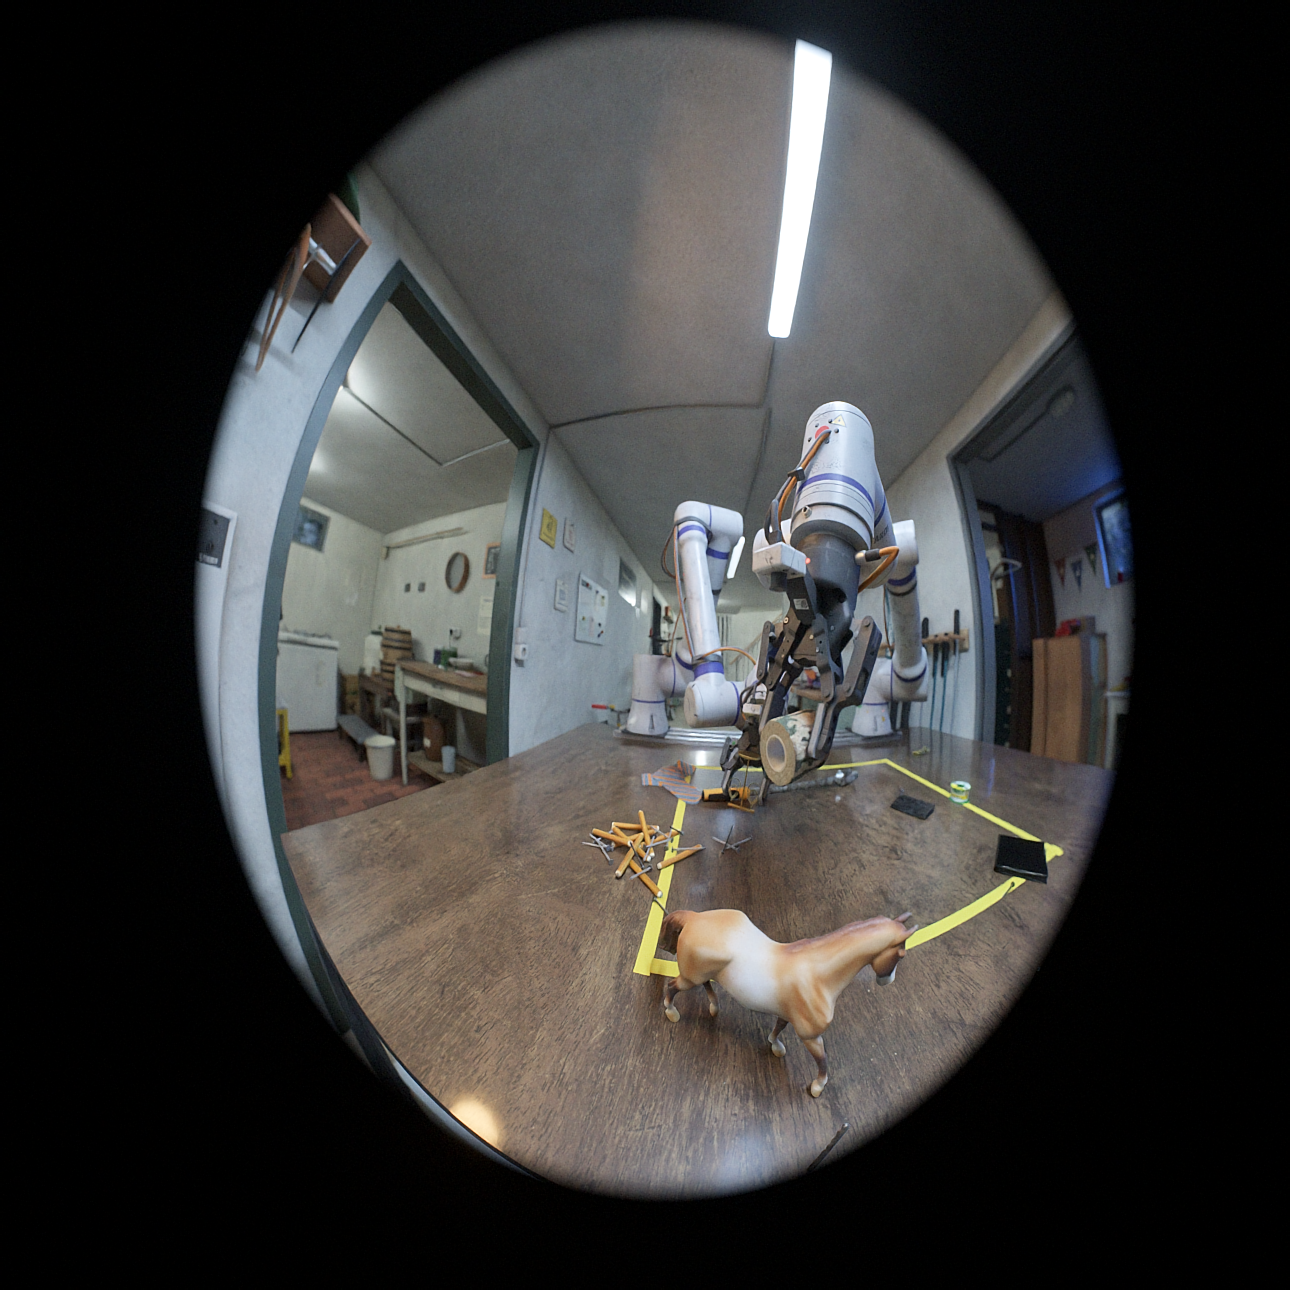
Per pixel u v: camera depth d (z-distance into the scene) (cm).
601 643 244.2
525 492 128.8
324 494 150.1
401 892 18.5
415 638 229.0
